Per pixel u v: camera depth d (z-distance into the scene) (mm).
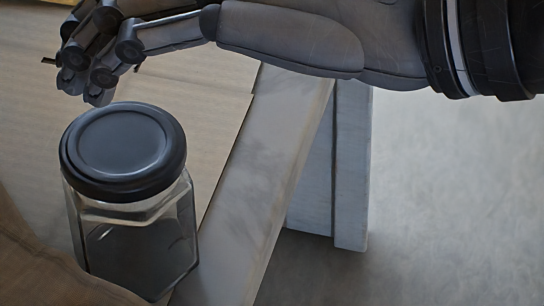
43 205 820
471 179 1862
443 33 609
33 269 778
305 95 877
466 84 621
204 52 899
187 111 866
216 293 780
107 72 648
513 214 1822
